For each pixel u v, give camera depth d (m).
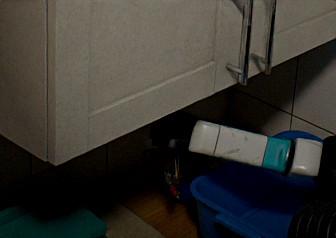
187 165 1.897
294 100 2.128
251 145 1.683
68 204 1.667
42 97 1.304
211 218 1.743
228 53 1.567
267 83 2.171
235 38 1.569
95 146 1.381
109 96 1.383
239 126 2.268
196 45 1.506
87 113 1.345
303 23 1.732
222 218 1.683
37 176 1.843
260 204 1.961
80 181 1.947
